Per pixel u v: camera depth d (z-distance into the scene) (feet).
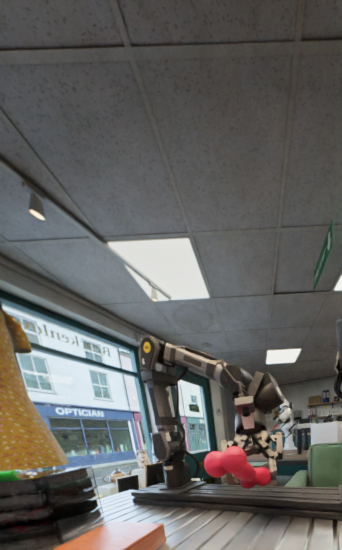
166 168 3.103
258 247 4.521
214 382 11.858
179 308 6.386
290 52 2.235
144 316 6.649
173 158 3.004
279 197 3.599
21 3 1.896
